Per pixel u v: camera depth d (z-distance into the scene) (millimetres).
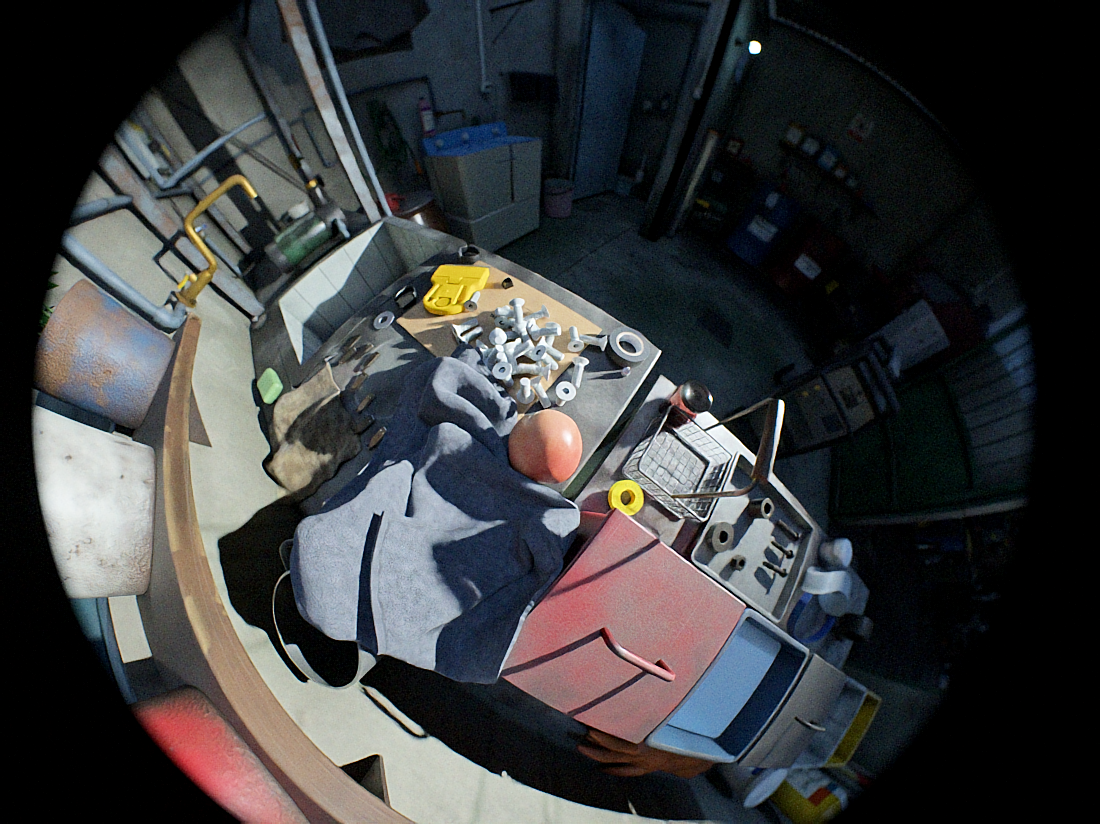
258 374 319
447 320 347
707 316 1450
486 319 348
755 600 229
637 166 2085
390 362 323
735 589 241
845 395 457
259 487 194
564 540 177
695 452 329
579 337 324
